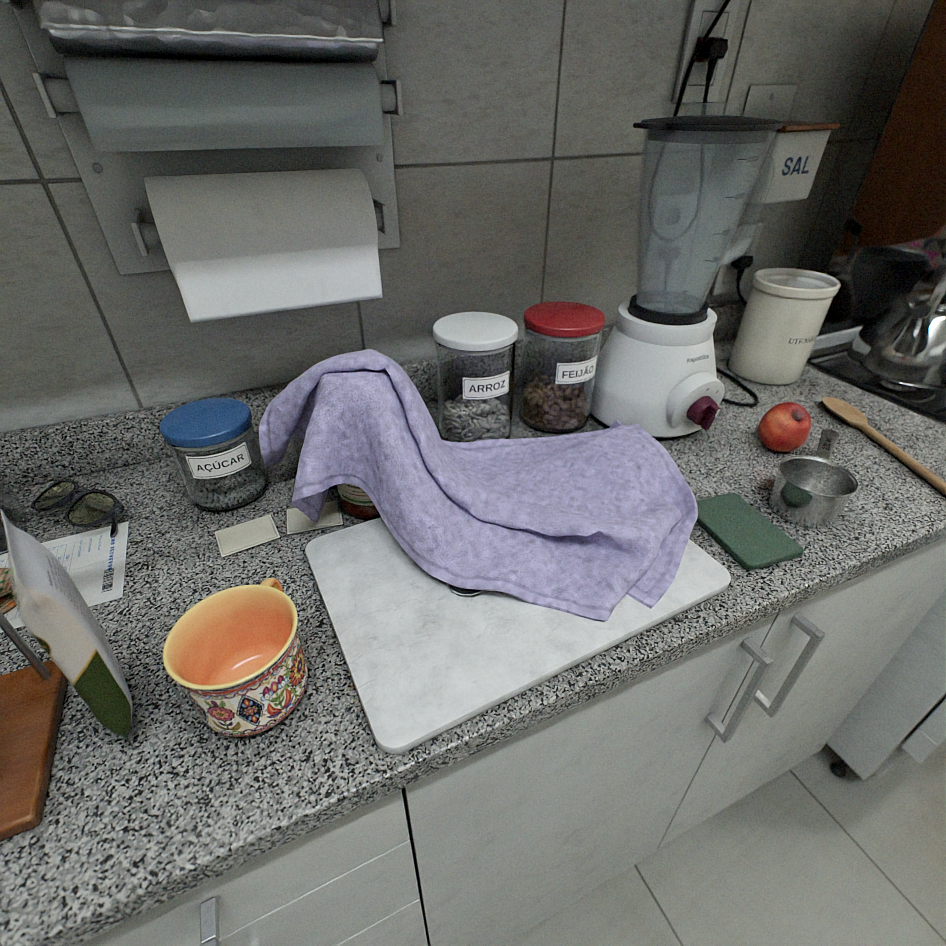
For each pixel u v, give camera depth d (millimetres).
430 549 517
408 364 811
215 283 556
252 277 567
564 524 536
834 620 708
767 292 845
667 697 604
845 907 1046
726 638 582
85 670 357
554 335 689
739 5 749
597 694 471
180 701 440
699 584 529
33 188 547
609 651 479
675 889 1064
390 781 397
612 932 1010
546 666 454
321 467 535
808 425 712
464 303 815
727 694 689
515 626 487
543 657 461
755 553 568
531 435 778
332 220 568
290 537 600
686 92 774
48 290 596
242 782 389
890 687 1038
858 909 1044
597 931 1011
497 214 762
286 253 568
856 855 1115
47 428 655
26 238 565
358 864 497
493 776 520
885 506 647
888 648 917
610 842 840
